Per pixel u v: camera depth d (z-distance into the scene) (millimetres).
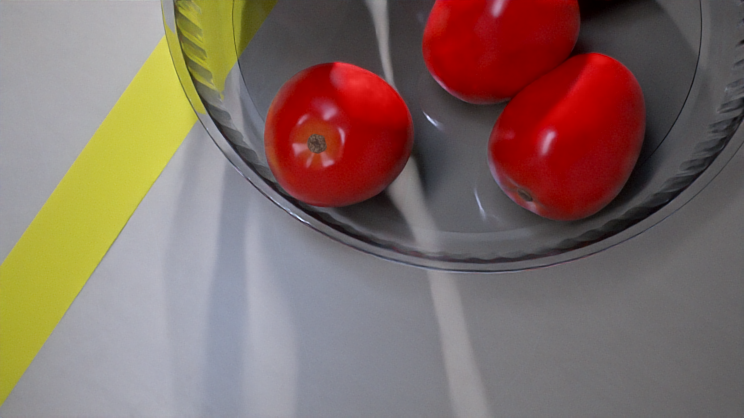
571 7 491
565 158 475
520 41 483
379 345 515
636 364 513
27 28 557
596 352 514
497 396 509
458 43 493
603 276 524
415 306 520
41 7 560
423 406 508
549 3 483
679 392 510
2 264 525
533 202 499
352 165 465
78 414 507
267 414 507
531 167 480
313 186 472
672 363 513
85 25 558
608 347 515
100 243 528
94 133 543
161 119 544
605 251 527
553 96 483
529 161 479
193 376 511
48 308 519
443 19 497
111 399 508
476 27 486
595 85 485
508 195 509
